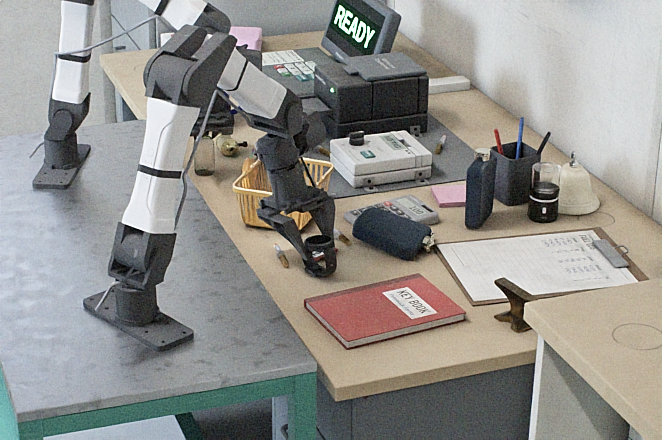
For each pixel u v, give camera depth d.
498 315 2.266
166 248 2.139
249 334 2.162
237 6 3.530
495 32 3.119
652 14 2.521
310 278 2.390
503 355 2.169
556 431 2.069
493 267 2.423
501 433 2.259
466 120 3.055
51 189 2.640
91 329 2.169
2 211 2.550
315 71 2.977
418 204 2.616
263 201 2.410
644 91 2.585
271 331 2.171
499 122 3.047
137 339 2.141
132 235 2.141
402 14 3.591
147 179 2.118
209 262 2.377
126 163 2.754
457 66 3.330
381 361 2.149
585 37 2.756
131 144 2.841
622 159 2.694
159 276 2.143
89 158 2.775
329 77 2.913
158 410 2.032
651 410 1.734
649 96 2.572
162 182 2.118
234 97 2.245
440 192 2.688
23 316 2.202
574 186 2.625
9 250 2.409
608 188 2.739
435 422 2.201
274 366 2.078
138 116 3.101
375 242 2.464
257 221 2.547
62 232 2.475
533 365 2.224
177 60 2.105
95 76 3.992
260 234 2.540
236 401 2.072
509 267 2.423
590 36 2.738
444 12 3.353
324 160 2.840
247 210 2.589
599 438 2.107
